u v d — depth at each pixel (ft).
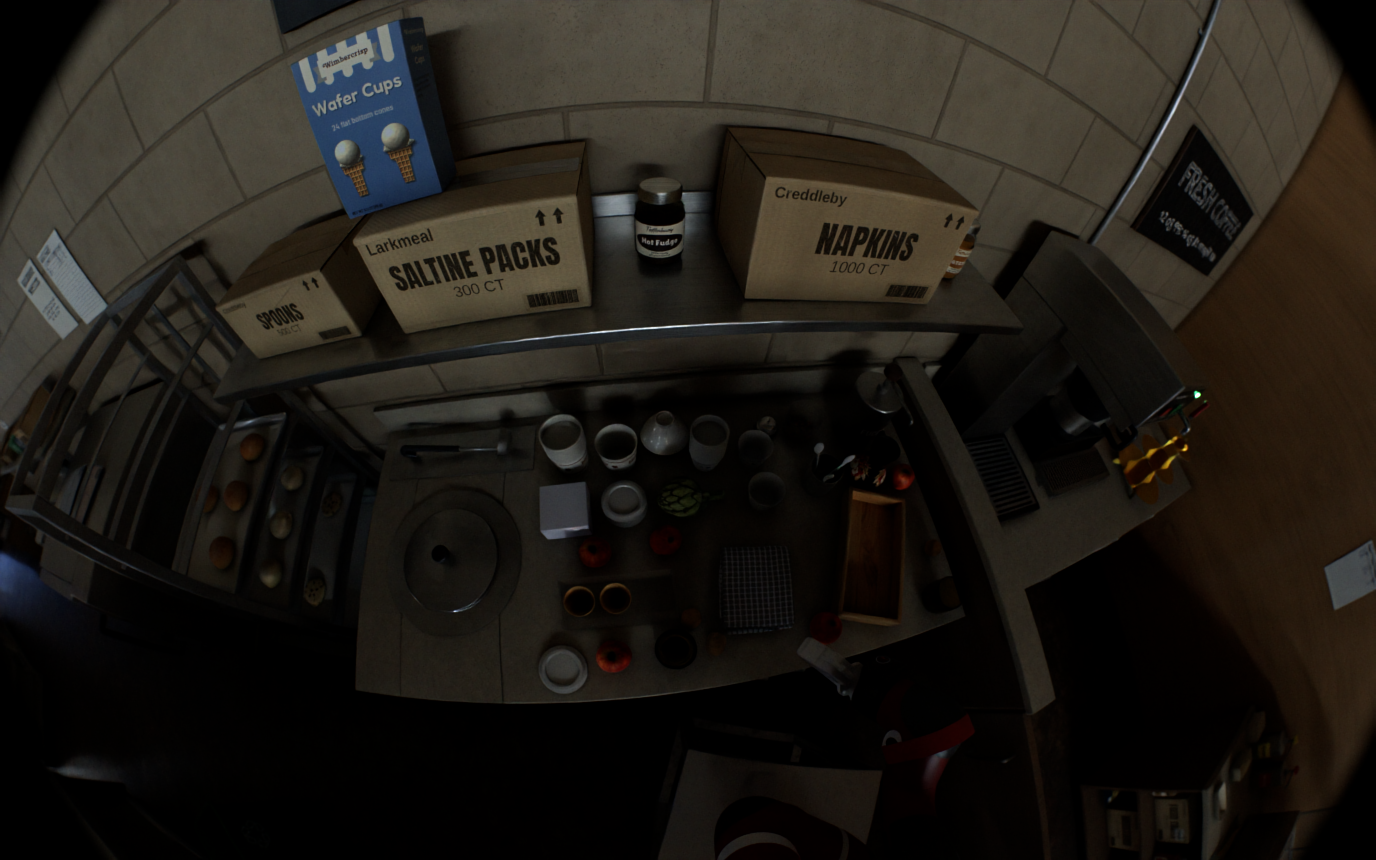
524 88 1.296
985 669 2.360
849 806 2.094
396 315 1.298
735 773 2.260
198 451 1.990
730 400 3.543
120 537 0.960
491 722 4.053
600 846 3.276
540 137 1.522
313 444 3.058
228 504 1.650
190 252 1.118
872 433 3.119
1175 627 3.459
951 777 2.525
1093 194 1.921
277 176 1.132
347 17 0.700
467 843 2.971
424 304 1.297
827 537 2.900
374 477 3.223
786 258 1.432
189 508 1.584
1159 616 3.851
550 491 2.719
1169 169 1.522
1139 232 2.112
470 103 1.279
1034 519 3.134
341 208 1.458
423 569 2.415
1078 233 2.268
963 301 1.812
